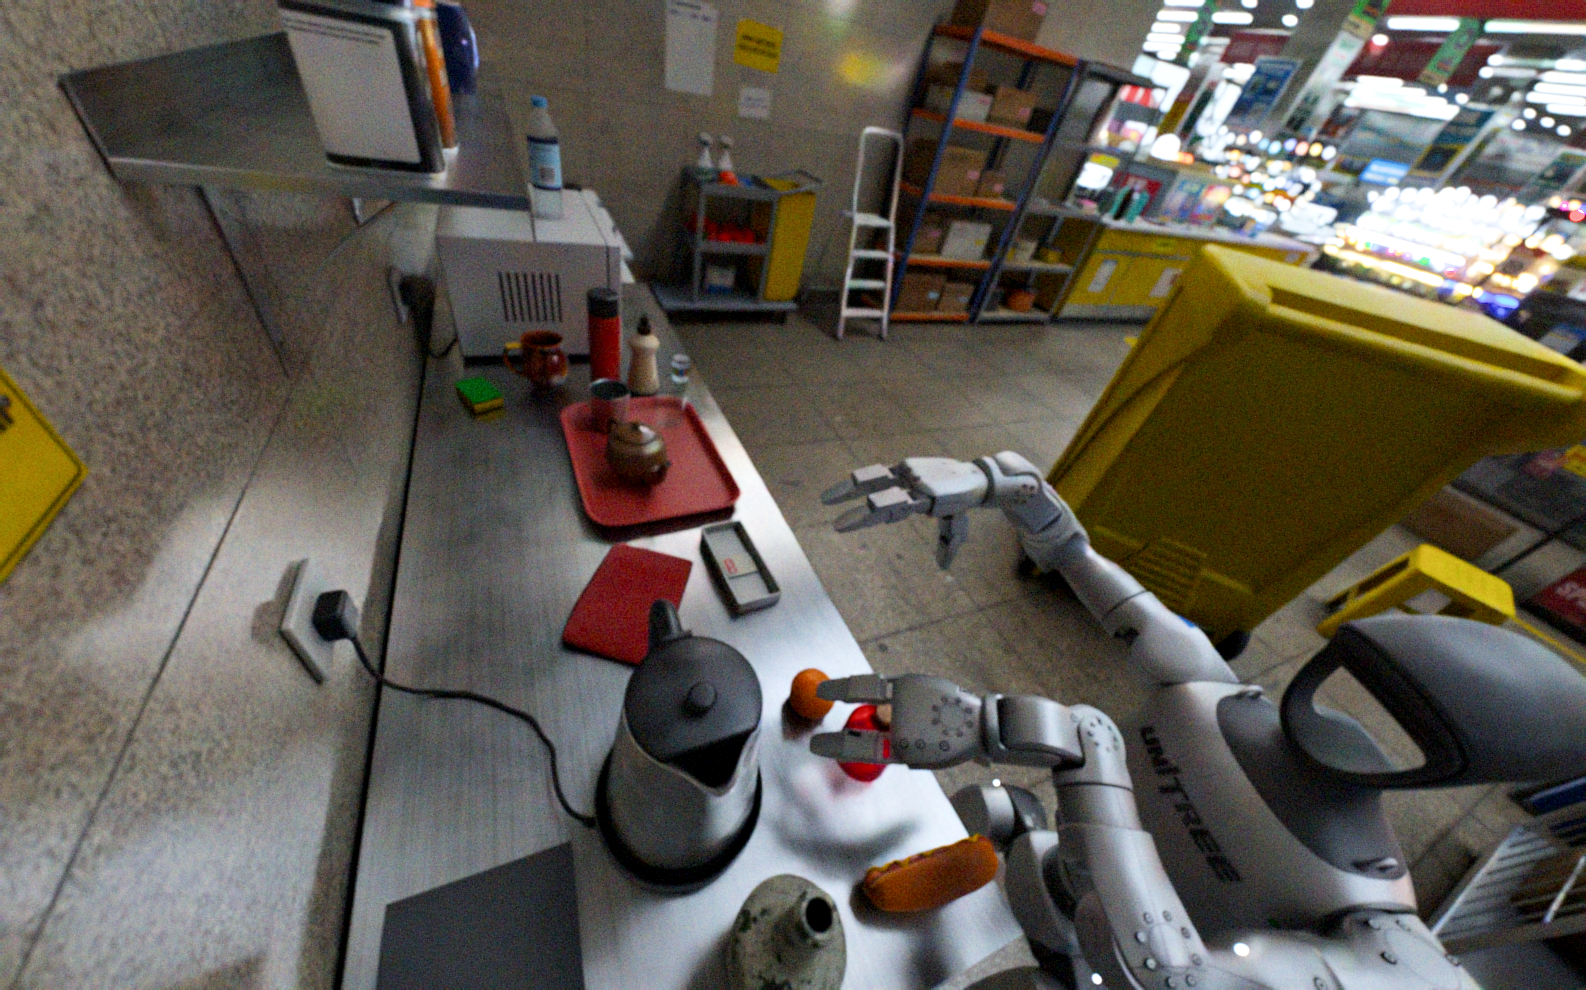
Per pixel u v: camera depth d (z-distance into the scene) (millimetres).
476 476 900
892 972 491
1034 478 563
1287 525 1721
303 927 414
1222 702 516
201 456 369
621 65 3026
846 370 3581
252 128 419
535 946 461
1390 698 376
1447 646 352
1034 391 3861
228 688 364
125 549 293
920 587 2131
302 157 382
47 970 222
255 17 558
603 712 630
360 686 590
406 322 1080
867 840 573
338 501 600
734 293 3890
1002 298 5263
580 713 624
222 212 430
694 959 474
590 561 802
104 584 276
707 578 816
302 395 545
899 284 4162
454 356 1181
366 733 588
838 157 3825
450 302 1084
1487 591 2012
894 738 488
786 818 576
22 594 233
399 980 431
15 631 228
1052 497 576
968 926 529
